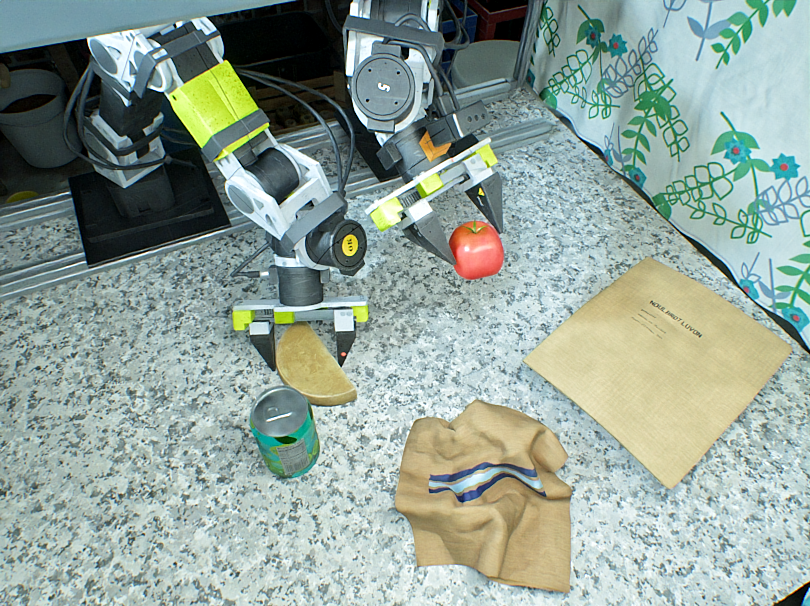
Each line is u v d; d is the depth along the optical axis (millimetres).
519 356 784
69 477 662
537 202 973
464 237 587
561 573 601
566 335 724
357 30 522
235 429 704
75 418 706
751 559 635
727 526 656
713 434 652
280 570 610
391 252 892
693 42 814
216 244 888
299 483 667
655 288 775
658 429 653
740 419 739
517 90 1175
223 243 890
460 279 864
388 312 821
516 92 1171
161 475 667
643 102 921
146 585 597
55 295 818
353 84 503
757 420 739
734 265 885
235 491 659
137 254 854
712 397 673
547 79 1121
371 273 864
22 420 702
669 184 934
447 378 759
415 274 866
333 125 1034
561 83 1097
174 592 594
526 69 1151
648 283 783
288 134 1012
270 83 673
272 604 590
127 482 661
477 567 583
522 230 931
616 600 605
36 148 2108
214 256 873
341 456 688
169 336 783
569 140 1080
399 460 688
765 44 728
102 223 844
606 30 952
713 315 748
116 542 621
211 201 893
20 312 798
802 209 753
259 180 608
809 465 704
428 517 603
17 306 804
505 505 604
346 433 706
